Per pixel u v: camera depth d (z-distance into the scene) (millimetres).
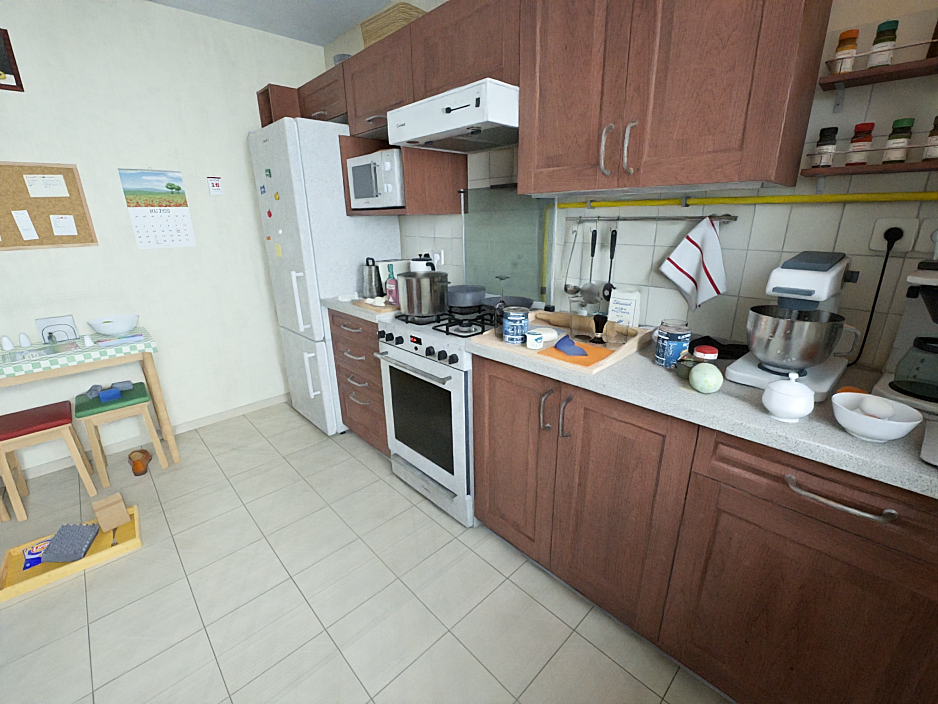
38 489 2120
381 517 1909
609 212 1608
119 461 2373
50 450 2259
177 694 1186
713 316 1424
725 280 1325
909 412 790
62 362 1891
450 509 1835
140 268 2372
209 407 2796
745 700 1052
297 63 2710
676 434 1026
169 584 1559
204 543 1760
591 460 1239
